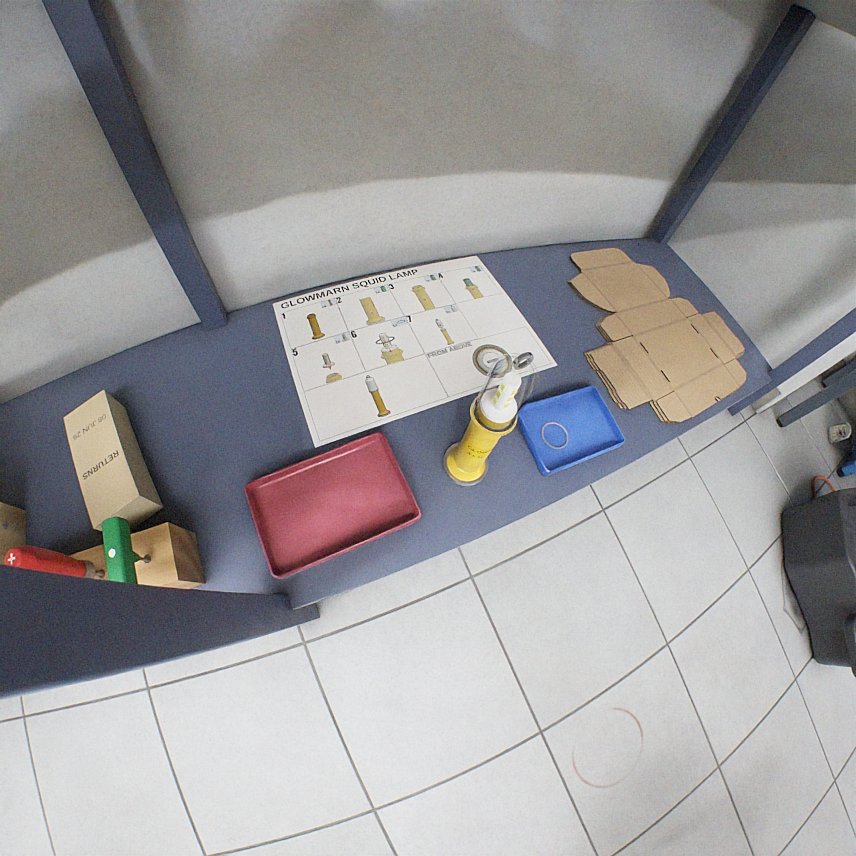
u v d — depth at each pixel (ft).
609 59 1.339
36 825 0.985
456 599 1.878
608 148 1.911
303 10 0.871
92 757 1.234
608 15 1.118
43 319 1.408
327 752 1.465
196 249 1.488
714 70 1.450
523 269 2.299
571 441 1.748
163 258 1.538
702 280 2.815
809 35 1.151
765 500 2.313
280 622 1.099
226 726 1.454
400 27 1.034
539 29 1.152
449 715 1.605
